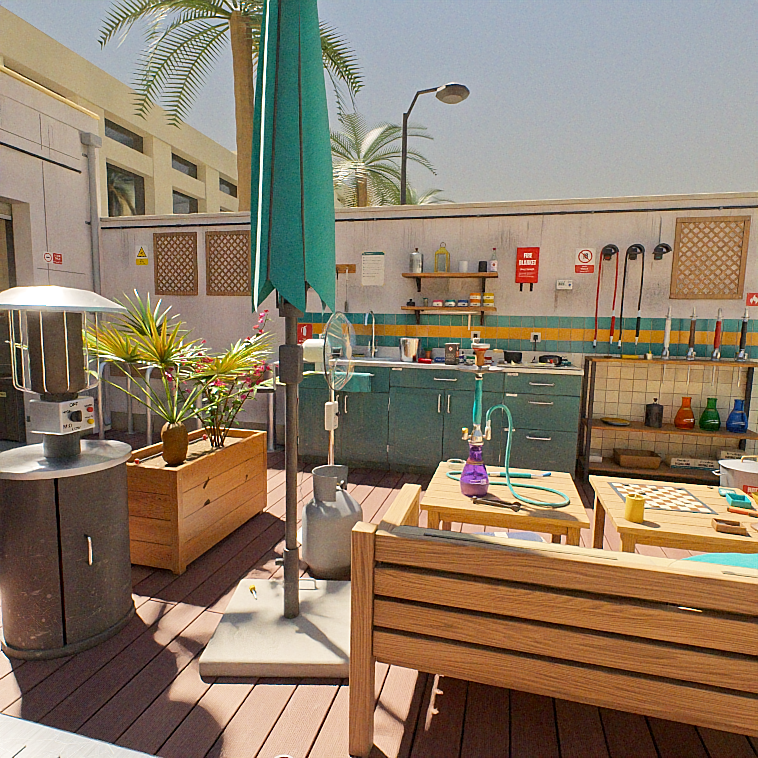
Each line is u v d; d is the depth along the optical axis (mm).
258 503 3019
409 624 1301
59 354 1753
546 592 1204
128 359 2210
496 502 2153
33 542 1681
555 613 1201
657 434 3990
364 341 4524
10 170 4153
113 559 1853
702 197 3722
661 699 1160
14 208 4378
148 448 2614
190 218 4840
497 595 1233
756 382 3776
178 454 2457
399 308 4415
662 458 4000
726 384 3828
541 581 1201
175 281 4958
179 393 5087
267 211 1655
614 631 1170
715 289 3782
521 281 4083
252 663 1653
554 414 3599
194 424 5068
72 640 1759
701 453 3924
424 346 4390
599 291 3988
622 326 3969
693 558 1595
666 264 3847
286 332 1776
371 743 1386
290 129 1612
